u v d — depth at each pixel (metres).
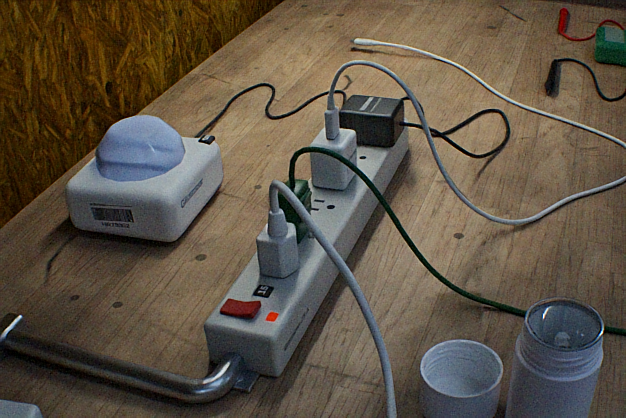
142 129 0.633
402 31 1.053
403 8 1.146
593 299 0.539
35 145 0.772
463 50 0.979
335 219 0.588
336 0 1.201
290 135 0.795
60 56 0.786
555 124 0.782
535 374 0.385
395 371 0.495
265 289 0.517
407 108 0.834
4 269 0.623
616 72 0.899
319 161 0.613
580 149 0.733
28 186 0.771
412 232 0.630
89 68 0.839
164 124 0.648
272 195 0.506
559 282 0.559
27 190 0.770
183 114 0.861
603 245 0.594
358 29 1.070
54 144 0.802
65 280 0.605
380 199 0.528
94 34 0.836
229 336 0.490
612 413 0.443
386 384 0.463
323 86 0.900
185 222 0.637
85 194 0.631
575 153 0.727
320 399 0.479
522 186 0.680
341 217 0.589
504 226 0.628
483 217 0.641
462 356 0.475
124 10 0.883
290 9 1.174
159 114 0.866
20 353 0.524
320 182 0.623
